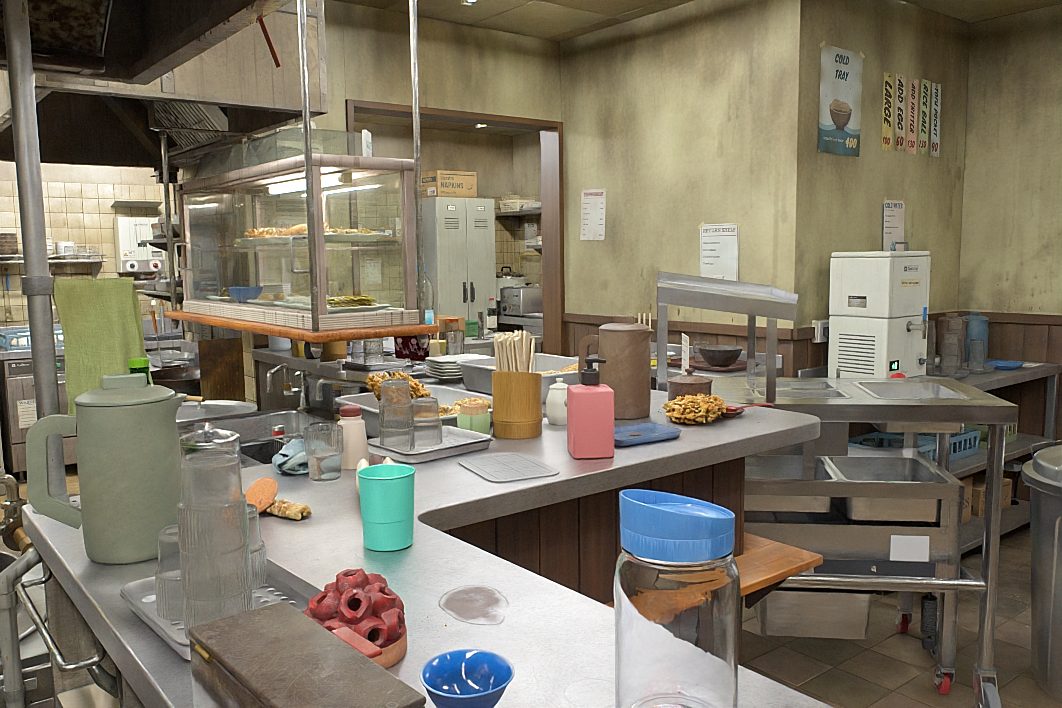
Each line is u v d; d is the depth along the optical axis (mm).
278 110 2765
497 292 7597
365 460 1421
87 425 1063
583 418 1582
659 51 3902
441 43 3984
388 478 1095
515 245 8073
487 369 2277
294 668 654
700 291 2385
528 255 7854
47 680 1393
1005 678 2702
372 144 7094
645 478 1583
